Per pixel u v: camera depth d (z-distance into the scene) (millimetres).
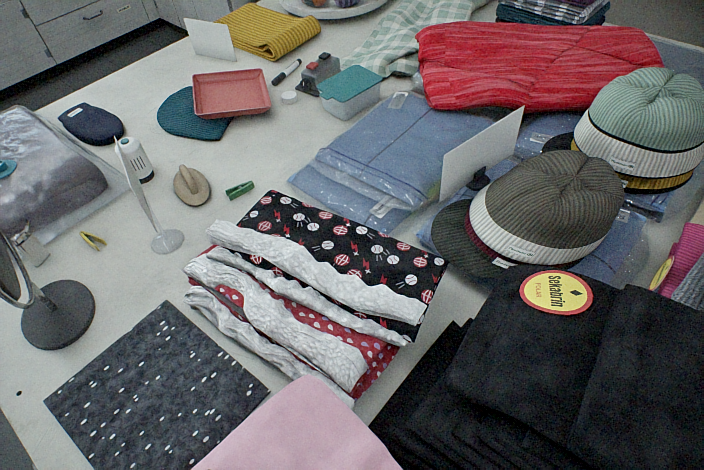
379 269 722
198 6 2698
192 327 790
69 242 948
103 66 2923
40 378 757
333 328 682
